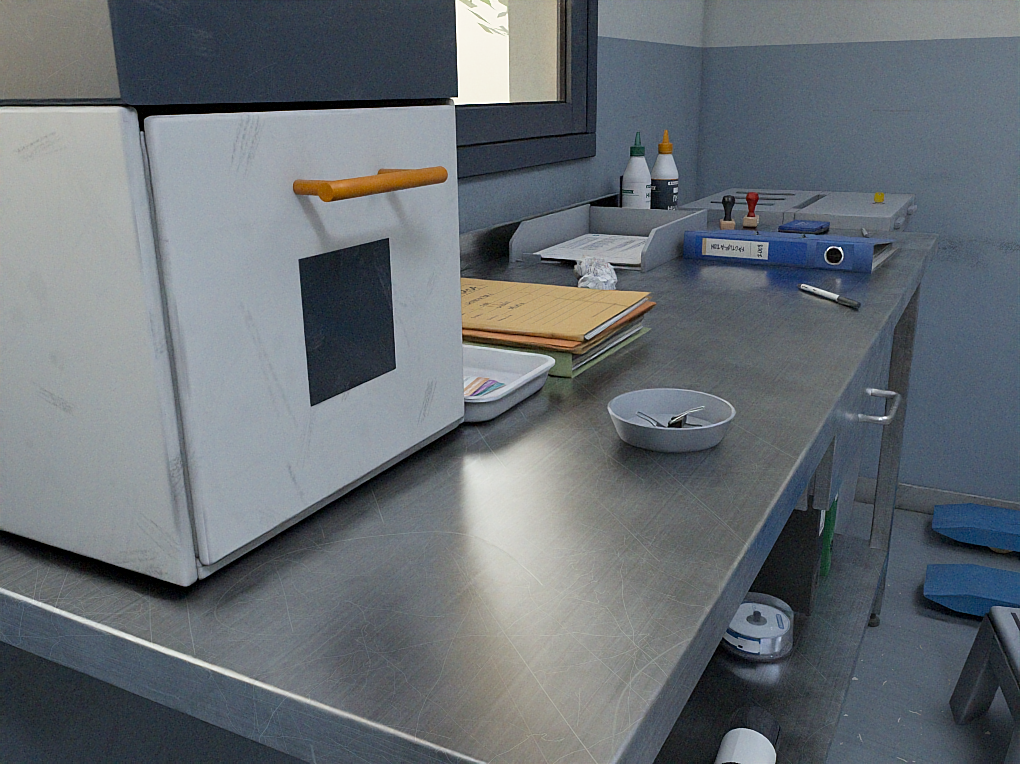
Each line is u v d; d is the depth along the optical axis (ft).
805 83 8.375
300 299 1.982
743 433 2.685
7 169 1.738
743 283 4.743
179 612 1.796
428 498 2.284
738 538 2.059
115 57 1.534
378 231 2.196
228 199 1.763
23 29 1.616
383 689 1.555
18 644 1.903
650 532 2.093
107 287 1.698
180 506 1.793
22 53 1.634
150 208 1.666
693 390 3.073
